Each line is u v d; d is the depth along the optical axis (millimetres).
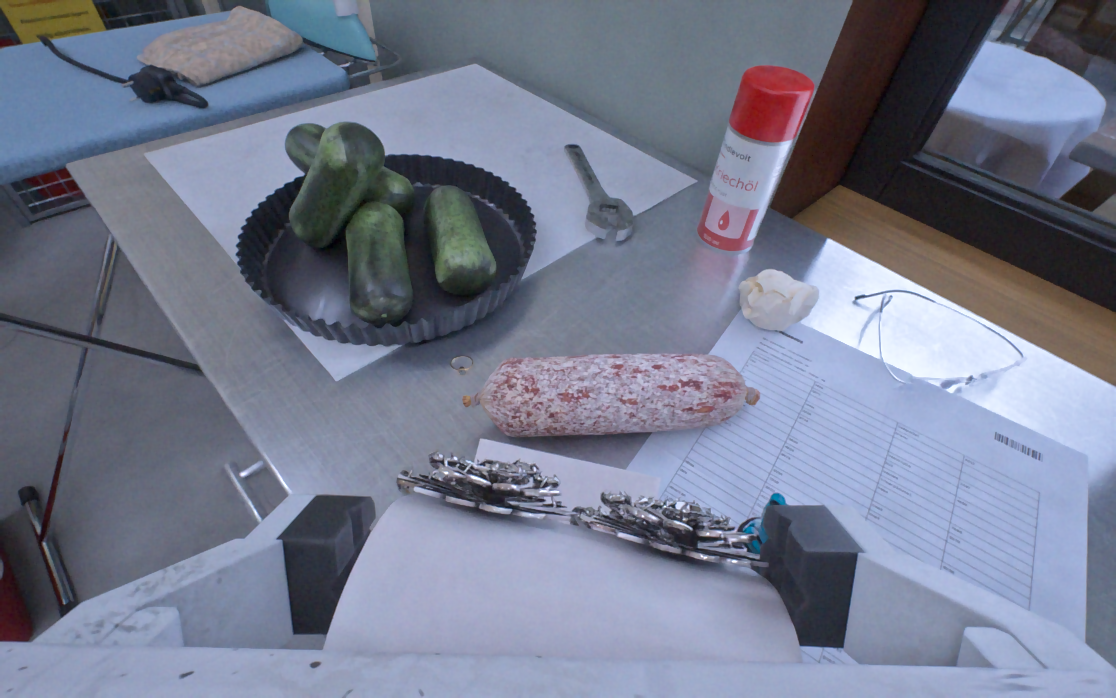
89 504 1249
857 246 719
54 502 1129
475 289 497
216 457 1350
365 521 100
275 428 411
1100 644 346
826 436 441
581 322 511
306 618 90
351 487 383
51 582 1113
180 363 1089
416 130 735
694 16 625
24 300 1660
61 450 1082
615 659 54
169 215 578
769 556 101
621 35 708
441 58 1013
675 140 725
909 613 79
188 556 1186
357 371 453
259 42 839
